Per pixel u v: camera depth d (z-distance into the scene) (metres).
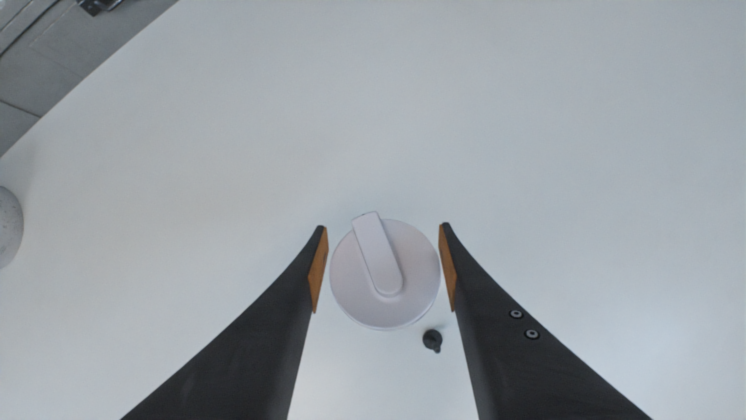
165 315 0.375
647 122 0.352
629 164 0.351
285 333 0.118
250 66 0.381
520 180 0.358
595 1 0.361
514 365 0.100
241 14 0.385
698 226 0.344
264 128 0.377
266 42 0.381
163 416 0.090
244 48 0.382
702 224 0.344
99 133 0.389
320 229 0.180
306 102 0.375
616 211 0.350
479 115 0.363
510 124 0.361
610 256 0.349
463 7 0.369
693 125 0.348
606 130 0.354
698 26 0.352
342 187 0.369
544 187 0.356
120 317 0.378
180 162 0.381
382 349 0.359
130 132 0.387
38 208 0.391
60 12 0.917
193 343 0.372
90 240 0.384
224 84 0.382
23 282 0.388
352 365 0.360
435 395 0.354
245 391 0.097
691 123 0.349
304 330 0.137
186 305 0.374
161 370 0.373
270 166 0.375
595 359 0.345
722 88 0.348
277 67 0.379
